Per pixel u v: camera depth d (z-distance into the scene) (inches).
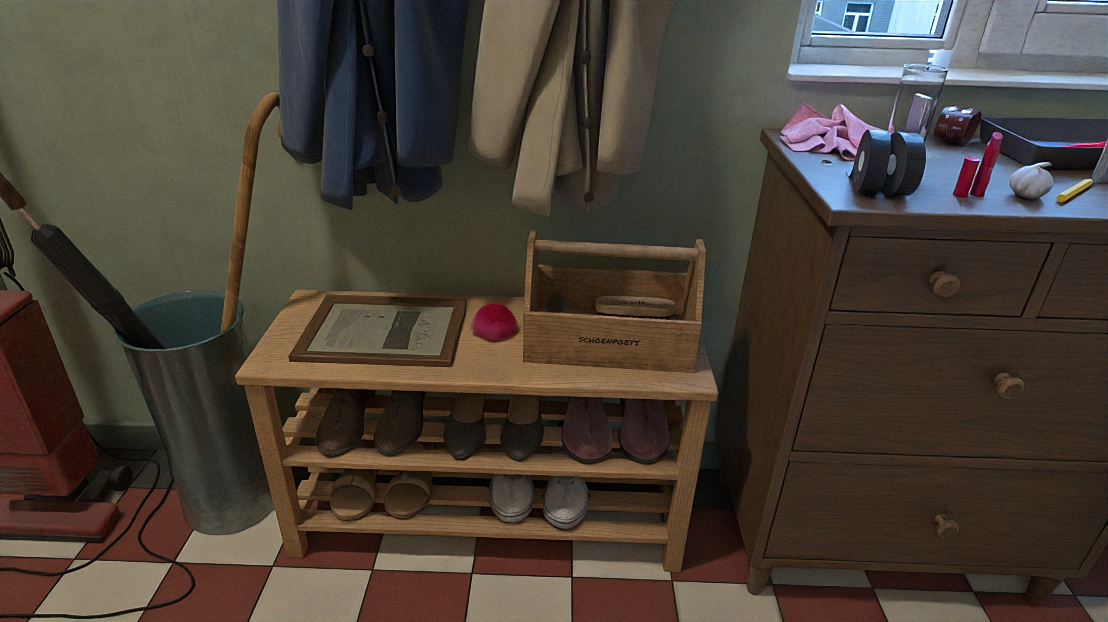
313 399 56.87
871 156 36.06
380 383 46.20
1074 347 40.72
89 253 56.23
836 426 44.13
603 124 43.52
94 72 48.92
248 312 58.74
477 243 54.98
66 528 55.85
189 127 50.77
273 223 54.51
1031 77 48.48
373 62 45.41
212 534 57.35
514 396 56.00
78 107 50.20
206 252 55.94
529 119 43.97
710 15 46.11
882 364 41.64
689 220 53.58
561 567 55.64
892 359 41.44
